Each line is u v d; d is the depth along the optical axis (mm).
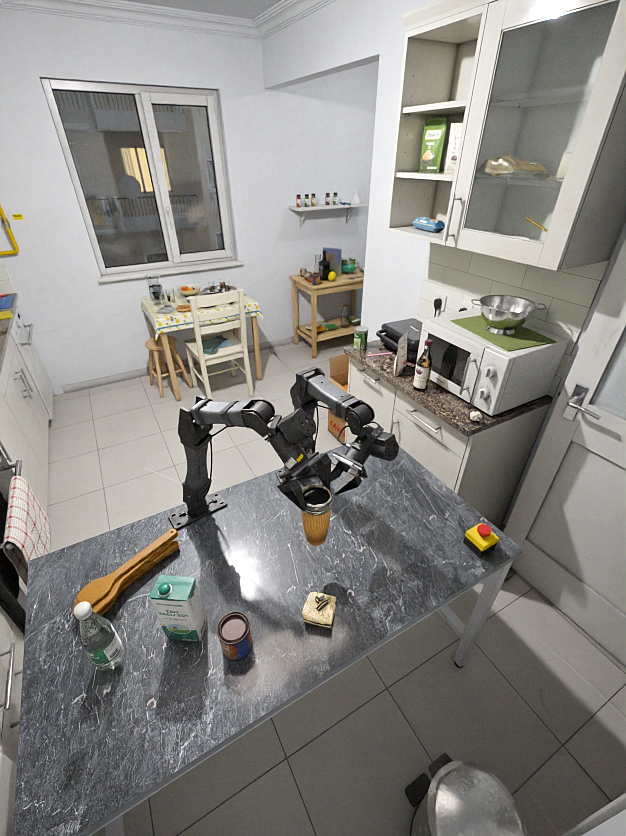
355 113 3582
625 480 1447
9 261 2920
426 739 1457
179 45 2790
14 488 1505
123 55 2680
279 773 1380
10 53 2442
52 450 2873
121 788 773
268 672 939
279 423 951
